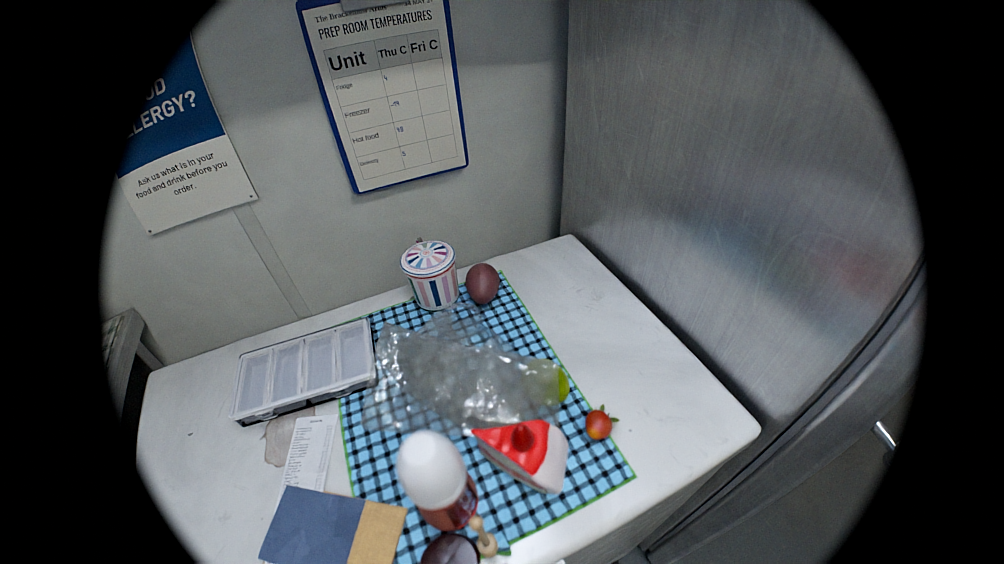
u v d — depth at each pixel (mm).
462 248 861
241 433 461
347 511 387
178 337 680
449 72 590
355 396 501
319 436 458
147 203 505
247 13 429
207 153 512
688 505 691
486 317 599
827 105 272
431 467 283
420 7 510
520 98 692
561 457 402
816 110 283
